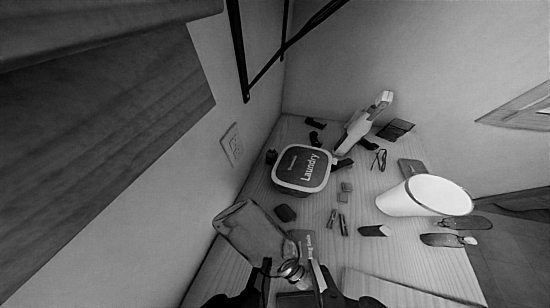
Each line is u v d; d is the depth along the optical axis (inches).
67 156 3.09
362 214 16.96
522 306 36.79
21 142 2.52
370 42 17.24
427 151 30.35
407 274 13.56
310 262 4.88
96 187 3.74
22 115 2.45
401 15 14.88
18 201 2.68
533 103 18.97
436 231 15.87
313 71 21.49
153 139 4.79
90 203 3.72
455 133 25.27
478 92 19.25
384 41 16.89
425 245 15.03
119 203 5.06
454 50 16.27
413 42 16.43
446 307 11.84
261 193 18.54
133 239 6.05
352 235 15.58
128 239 5.83
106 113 3.46
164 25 3.09
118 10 2.36
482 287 39.01
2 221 2.59
